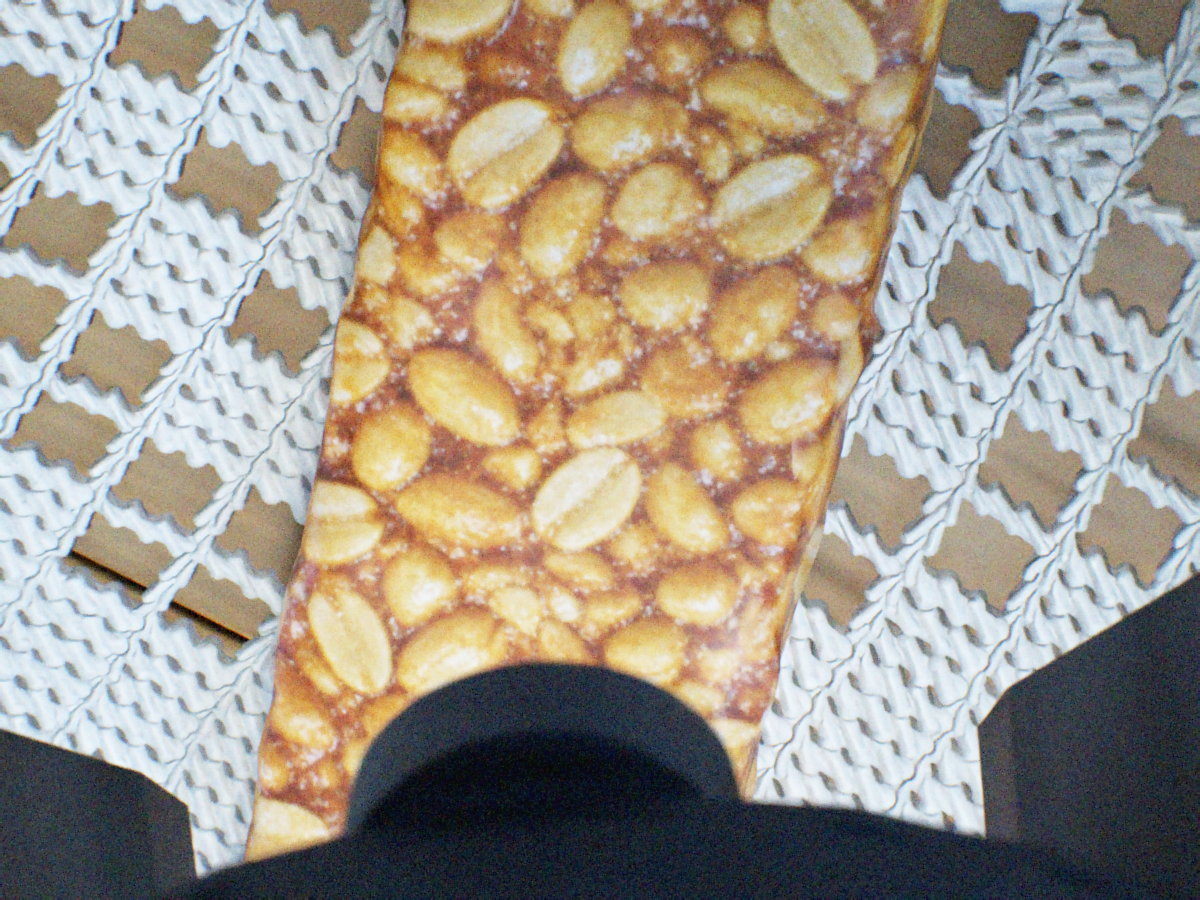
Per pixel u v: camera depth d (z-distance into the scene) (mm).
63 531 319
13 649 325
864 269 278
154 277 307
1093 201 285
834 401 282
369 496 294
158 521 316
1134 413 290
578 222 281
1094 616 298
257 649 319
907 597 303
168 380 311
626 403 285
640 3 273
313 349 306
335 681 301
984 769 174
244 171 304
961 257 292
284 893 71
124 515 317
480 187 281
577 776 75
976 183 287
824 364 280
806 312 279
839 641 304
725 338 281
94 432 317
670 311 281
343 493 295
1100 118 282
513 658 296
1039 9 280
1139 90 282
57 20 300
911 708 305
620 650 294
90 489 317
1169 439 294
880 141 273
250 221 306
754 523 287
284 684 303
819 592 306
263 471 312
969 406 294
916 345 296
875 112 272
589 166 279
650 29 273
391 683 300
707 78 273
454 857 71
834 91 271
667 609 291
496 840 72
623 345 283
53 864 146
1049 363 293
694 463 286
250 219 306
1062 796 153
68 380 315
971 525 301
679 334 282
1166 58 279
